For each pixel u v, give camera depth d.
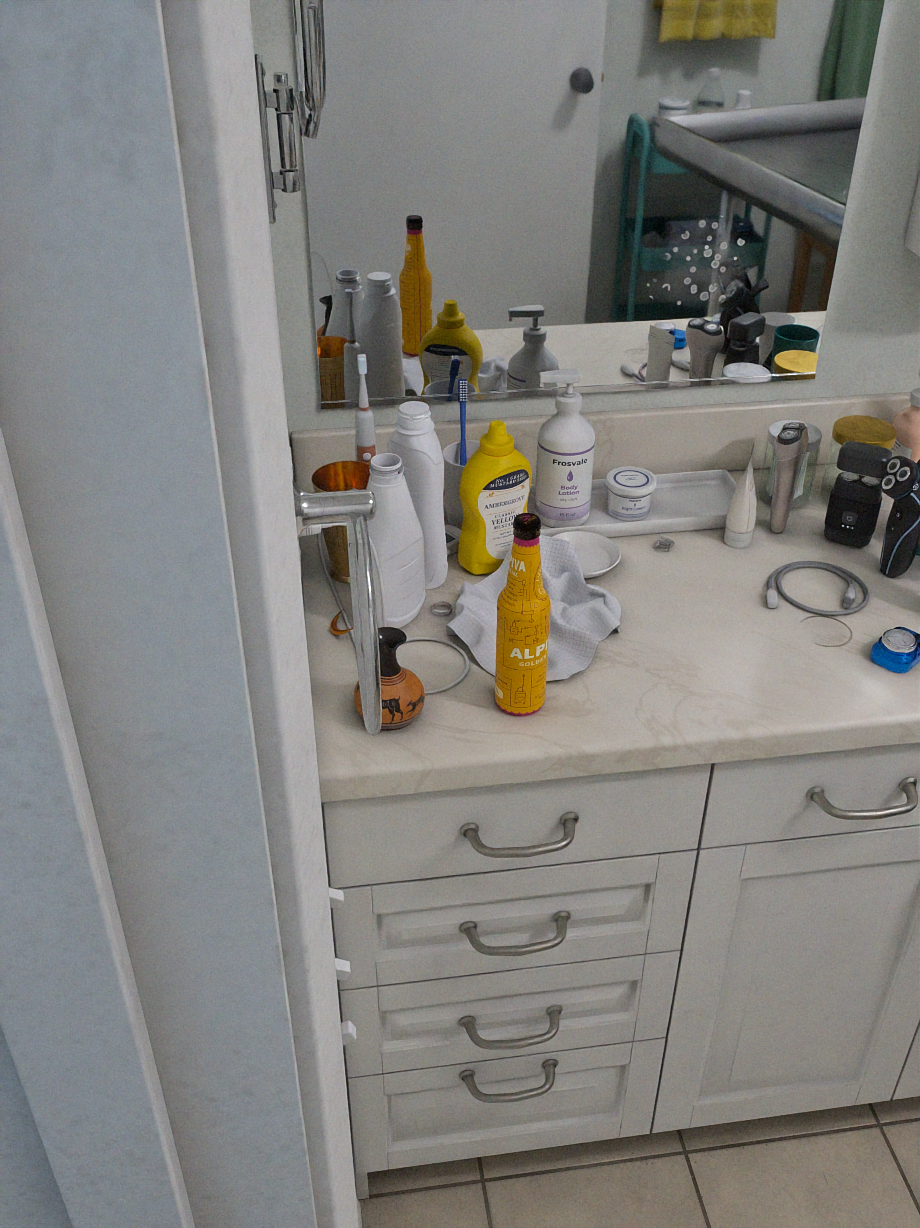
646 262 1.521
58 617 0.240
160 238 0.200
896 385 1.685
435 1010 1.468
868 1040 1.647
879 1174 1.750
